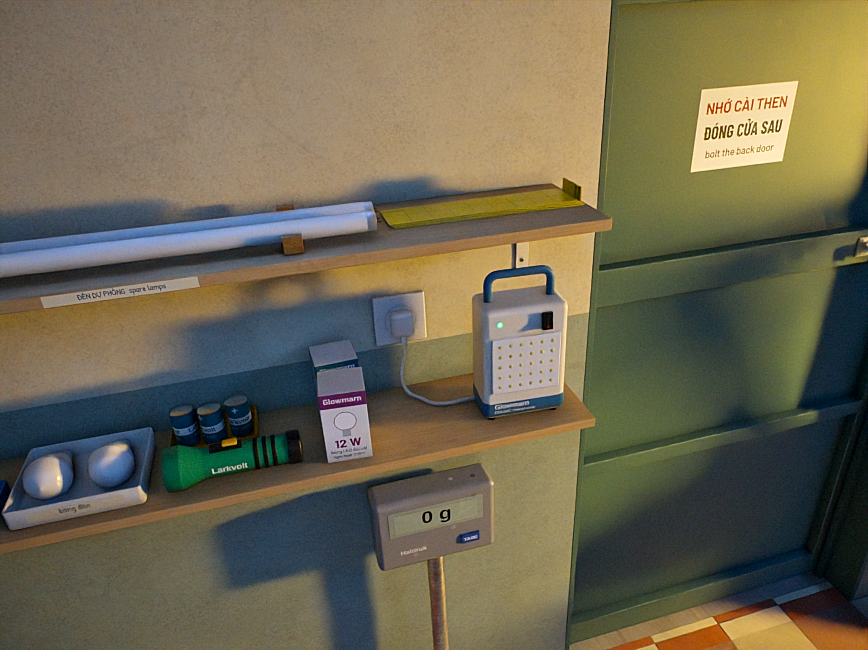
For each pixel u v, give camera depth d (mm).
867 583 1843
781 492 1776
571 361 1177
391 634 1366
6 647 1105
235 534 1135
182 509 857
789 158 1293
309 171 898
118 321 914
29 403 930
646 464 1570
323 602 1268
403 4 839
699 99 1179
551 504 1328
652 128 1178
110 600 1122
